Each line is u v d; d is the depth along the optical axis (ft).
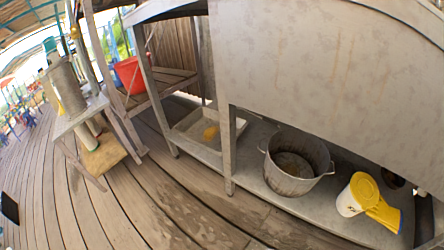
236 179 1.907
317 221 1.277
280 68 0.730
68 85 1.587
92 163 2.541
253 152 2.232
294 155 2.072
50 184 2.491
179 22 3.494
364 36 0.339
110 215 2.122
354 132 0.598
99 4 1.826
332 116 0.660
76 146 3.818
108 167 2.472
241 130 2.323
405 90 0.282
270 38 0.662
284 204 1.542
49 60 1.240
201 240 1.860
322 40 0.495
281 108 0.869
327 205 1.391
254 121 2.805
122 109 2.576
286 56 0.667
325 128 0.725
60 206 2.045
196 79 3.875
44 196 2.133
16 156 3.479
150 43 4.912
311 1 0.411
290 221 1.914
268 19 0.601
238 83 0.980
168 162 3.112
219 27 0.833
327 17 0.412
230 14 0.704
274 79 0.793
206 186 2.612
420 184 0.264
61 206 2.052
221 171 2.029
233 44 0.824
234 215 2.140
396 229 0.651
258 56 0.772
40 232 1.292
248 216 2.099
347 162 1.791
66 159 3.305
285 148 2.088
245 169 2.014
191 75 3.714
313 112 0.734
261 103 0.951
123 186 2.656
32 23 3.857
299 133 1.851
